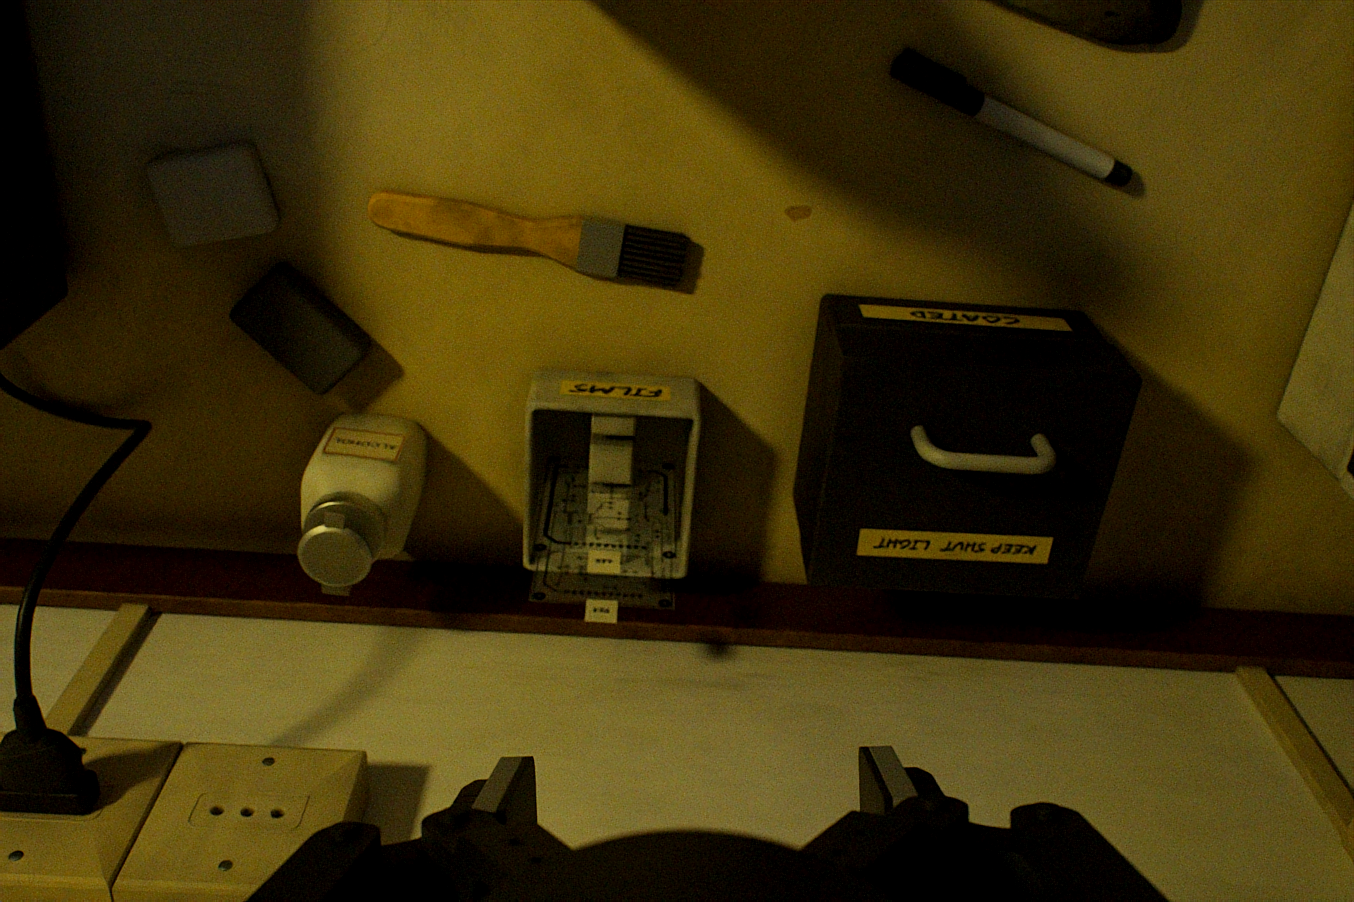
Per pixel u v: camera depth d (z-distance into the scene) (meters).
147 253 0.618
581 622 0.674
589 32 0.566
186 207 0.590
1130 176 0.592
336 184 0.601
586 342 0.644
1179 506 0.698
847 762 0.608
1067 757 0.624
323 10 0.560
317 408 0.662
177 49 0.569
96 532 0.701
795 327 0.641
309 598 0.671
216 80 0.576
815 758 0.609
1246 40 0.570
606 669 0.658
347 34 0.566
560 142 0.592
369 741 0.595
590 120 0.586
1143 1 0.549
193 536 0.703
